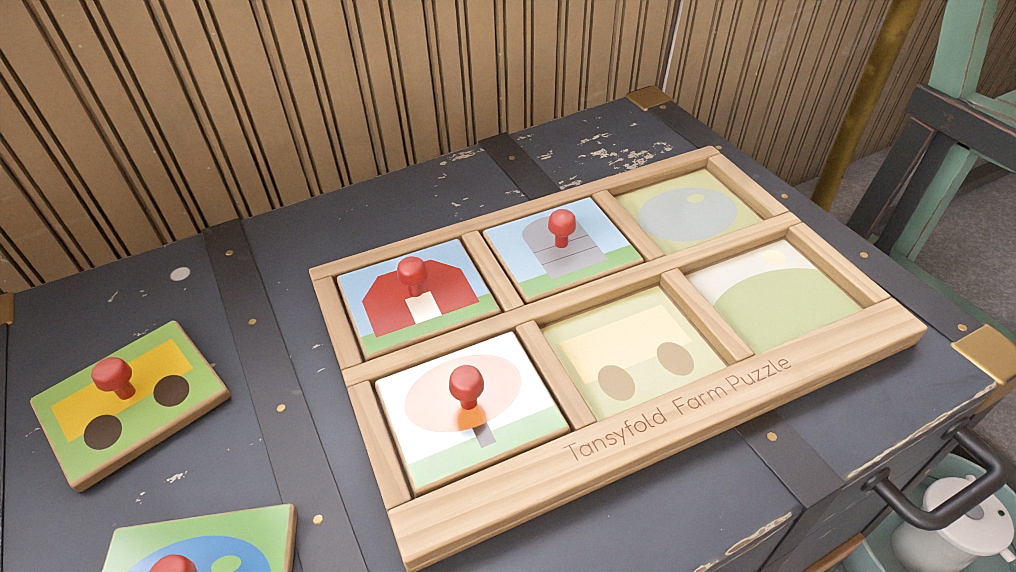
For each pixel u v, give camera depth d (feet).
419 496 1.109
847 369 1.278
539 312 1.372
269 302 1.487
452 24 2.253
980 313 2.605
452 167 1.842
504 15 2.336
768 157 3.770
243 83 2.037
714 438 1.218
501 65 2.462
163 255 1.614
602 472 1.113
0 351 1.404
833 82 3.597
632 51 2.731
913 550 2.374
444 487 1.102
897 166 2.544
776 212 1.580
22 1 1.637
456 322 1.356
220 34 1.923
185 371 1.313
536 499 1.081
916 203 2.587
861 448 1.195
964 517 2.198
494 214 1.601
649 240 1.521
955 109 2.265
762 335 1.357
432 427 1.181
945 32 2.363
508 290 1.420
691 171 1.762
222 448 1.230
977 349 1.339
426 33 2.247
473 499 1.084
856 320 1.334
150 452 1.228
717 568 1.104
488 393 1.230
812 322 1.378
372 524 1.119
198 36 1.886
